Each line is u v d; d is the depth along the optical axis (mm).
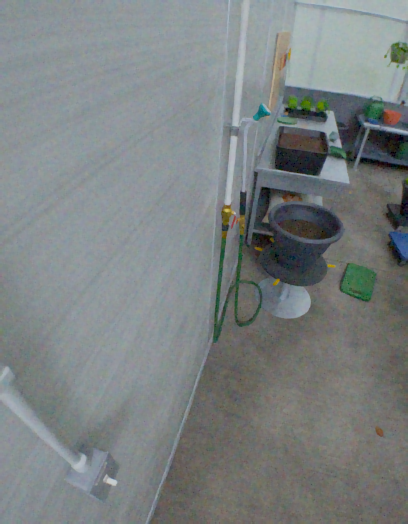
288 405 1783
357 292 2503
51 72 267
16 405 288
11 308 289
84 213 376
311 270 2127
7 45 212
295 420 1713
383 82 4162
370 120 4019
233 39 893
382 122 4120
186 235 868
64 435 433
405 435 1621
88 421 505
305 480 1464
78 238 376
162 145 564
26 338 318
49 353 364
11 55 219
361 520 1297
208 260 1305
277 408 1769
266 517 1335
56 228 331
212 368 1964
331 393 1841
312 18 3926
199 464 1526
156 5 413
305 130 2593
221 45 784
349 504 1363
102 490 490
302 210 2162
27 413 306
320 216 2116
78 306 408
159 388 950
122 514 829
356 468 1499
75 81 302
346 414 1736
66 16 261
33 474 367
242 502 1389
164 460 1329
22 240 286
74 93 306
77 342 424
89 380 481
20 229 280
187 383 1481
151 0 396
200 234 1042
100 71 337
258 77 1587
